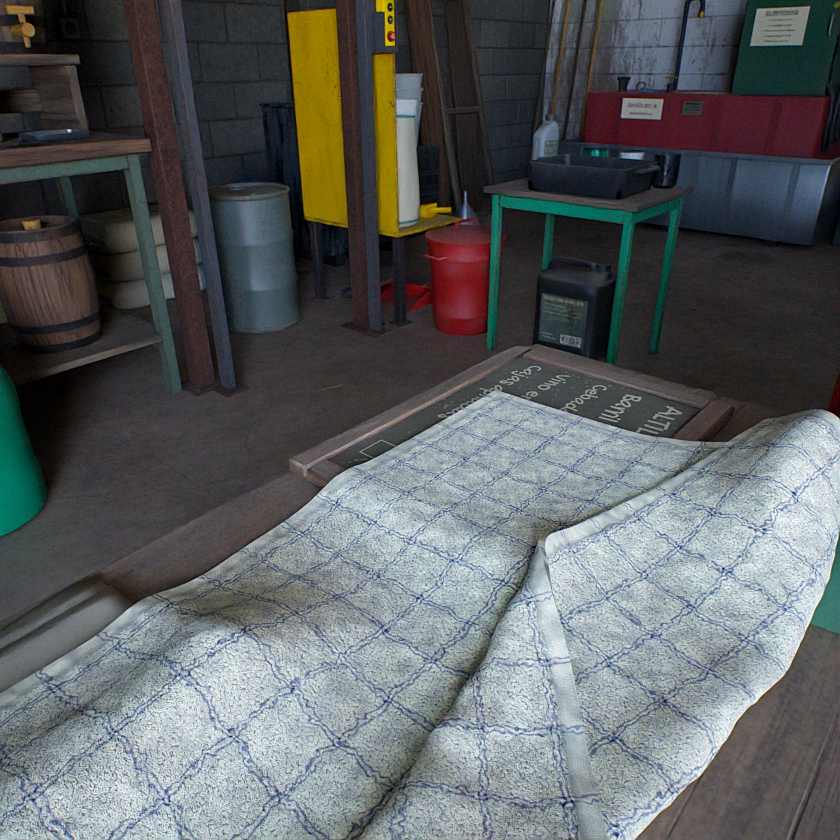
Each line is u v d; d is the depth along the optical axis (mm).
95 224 3206
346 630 341
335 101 2882
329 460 498
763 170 4279
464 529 409
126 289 3305
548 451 498
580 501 438
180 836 251
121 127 3521
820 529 380
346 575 389
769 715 309
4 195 3204
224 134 3967
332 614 348
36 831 236
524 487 456
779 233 4342
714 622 349
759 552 369
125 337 2351
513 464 482
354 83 2626
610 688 314
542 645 316
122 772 256
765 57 4147
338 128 2927
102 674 313
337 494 451
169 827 252
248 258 2886
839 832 261
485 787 264
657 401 580
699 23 5220
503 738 284
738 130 4397
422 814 247
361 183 2809
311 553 409
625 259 2302
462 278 2859
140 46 1994
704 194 4565
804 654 341
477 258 2817
